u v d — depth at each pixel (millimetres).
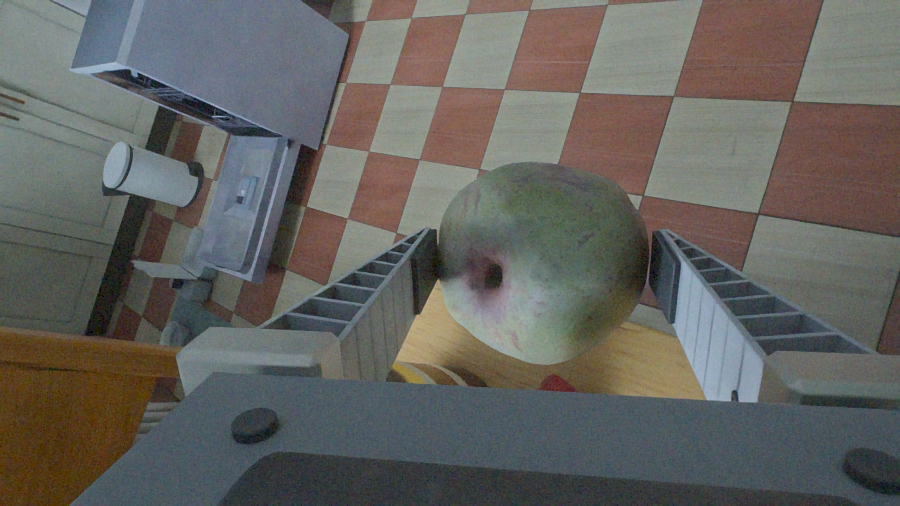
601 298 164
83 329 2197
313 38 1593
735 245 931
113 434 555
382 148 1515
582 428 72
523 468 65
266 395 82
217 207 1730
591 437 70
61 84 1970
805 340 104
